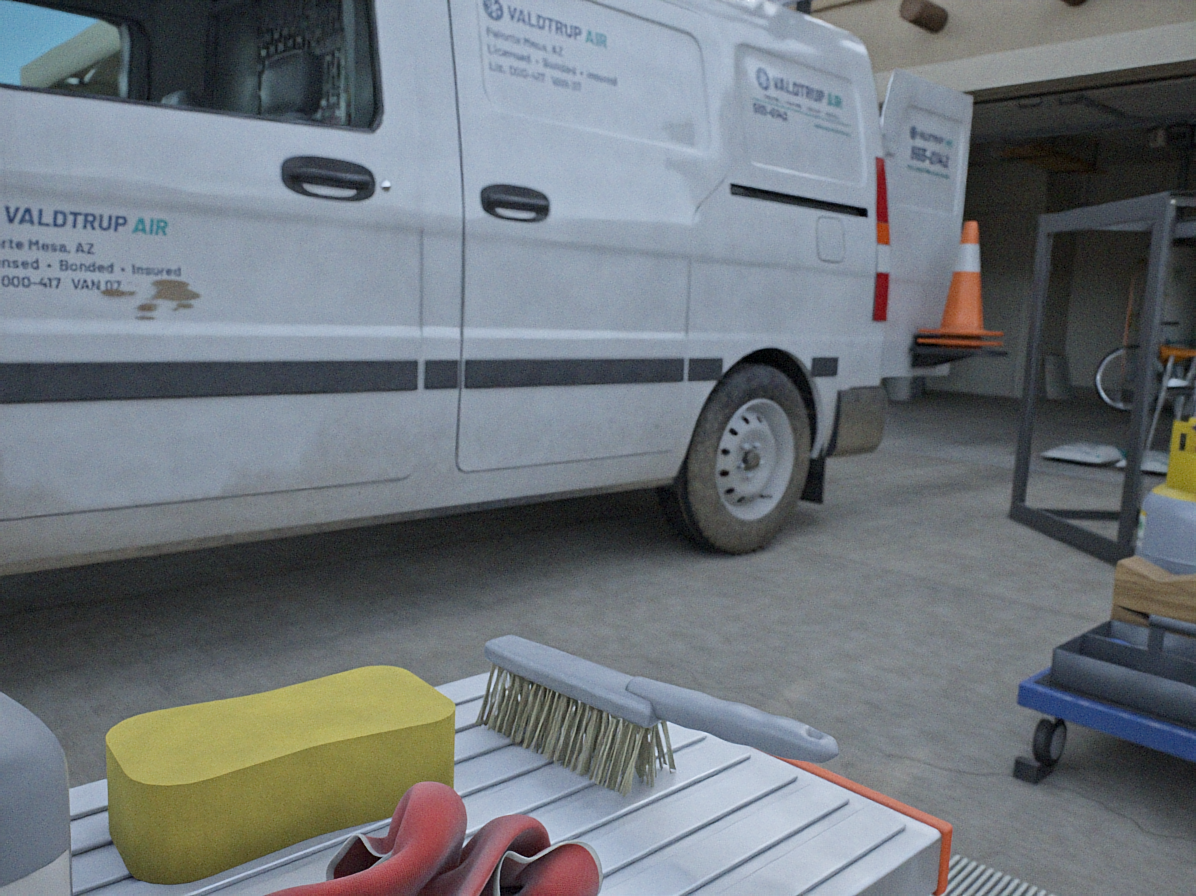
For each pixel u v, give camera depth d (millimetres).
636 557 3203
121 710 1881
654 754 633
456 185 2297
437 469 2371
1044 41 5269
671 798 624
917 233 4037
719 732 577
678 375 2882
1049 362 10876
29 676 2027
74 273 1760
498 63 2399
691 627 2514
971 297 3986
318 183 2053
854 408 3547
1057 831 1570
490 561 3080
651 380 2805
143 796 500
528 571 2982
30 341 1722
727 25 3040
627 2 2729
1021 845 1523
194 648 2224
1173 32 4814
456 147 2298
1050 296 10835
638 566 3092
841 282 3429
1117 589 1944
